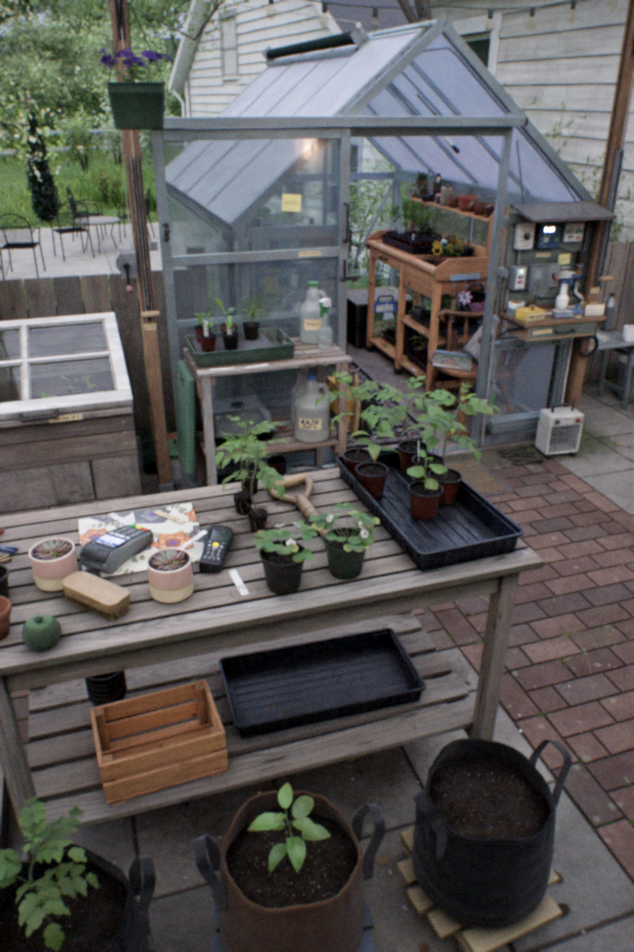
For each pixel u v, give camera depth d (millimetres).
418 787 2119
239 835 1610
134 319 3924
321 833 1488
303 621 1618
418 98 4259
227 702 2062
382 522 1863
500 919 1604
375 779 2144
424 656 2235
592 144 5635
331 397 1909
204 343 3014
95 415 3015
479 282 4593
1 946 1387
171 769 1770
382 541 1817
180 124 2902
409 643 2288
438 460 2041
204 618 1535
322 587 1644
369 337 5684
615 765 2187
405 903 1807
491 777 1742
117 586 1554
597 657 2613
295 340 3356
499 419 4137
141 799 1772
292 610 1561
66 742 1928
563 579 3039
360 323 5720
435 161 5047
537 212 3512
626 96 3459
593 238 3788
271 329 3311
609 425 4475
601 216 3537
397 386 5060
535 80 6167
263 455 1797
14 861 1278
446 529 1848
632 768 2176
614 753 2228
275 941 1422
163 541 1795
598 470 3935
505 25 6456
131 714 1895
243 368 3008
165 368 4095
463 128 3348
